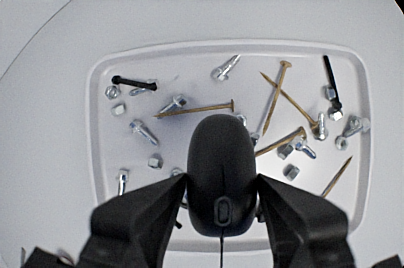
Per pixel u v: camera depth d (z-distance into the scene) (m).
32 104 0.317
